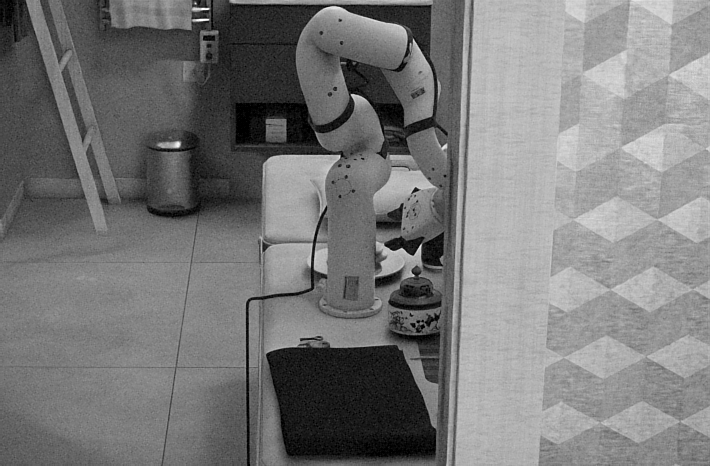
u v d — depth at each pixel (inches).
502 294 72.32
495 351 73.19
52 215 227.48
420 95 119.18
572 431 75.29
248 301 128.88
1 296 195.54
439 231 125.13
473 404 73.97
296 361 112.46
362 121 121.21
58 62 229.30
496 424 74.35
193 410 164.72
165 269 206.32
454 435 74.88
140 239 217.85
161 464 152.60
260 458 101.48
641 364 74.38
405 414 104.15
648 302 73.42
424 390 109.95
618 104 70.37
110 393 168.34
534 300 72.49
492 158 70.29
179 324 187.88
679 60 69.88
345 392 107.61
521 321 72.79
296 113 221.12
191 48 229.69
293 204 151.44
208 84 231.49
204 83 229.43
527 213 71.17
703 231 72.46
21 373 172.83
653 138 70.95
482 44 68.66
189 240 217.83
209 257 211.20
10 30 222.95
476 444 74.63
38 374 172.69
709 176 71.64
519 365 73.47
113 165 234.55
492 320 72.70
